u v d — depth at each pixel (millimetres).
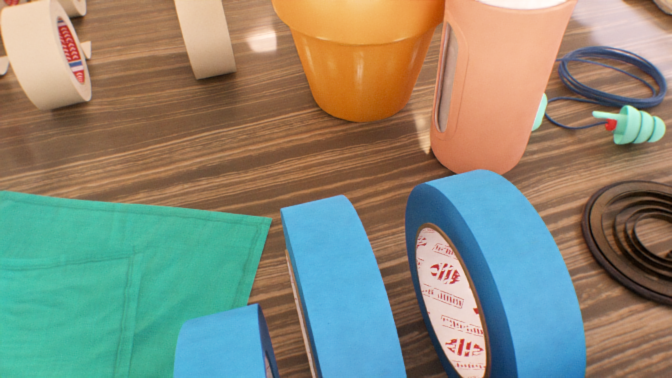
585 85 438
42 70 400
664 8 533
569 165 391
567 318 194
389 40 343
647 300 312
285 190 382
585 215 351
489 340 209
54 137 431
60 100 426
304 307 196
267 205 373
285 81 473
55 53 398
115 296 323
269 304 319
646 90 449
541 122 425
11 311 317
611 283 321
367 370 184
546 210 362
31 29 394
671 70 468
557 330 193
